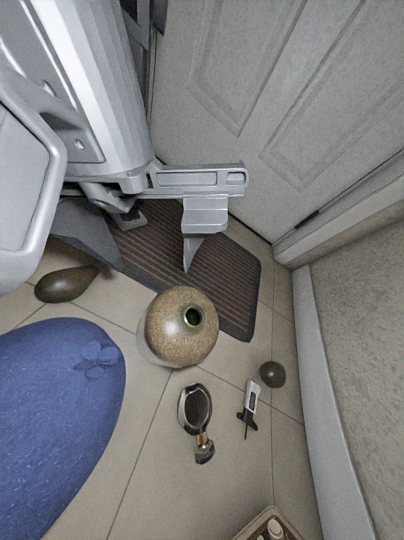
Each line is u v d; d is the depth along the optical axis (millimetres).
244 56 468
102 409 193
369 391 387
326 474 378
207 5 449
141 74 219
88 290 353
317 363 487
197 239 115
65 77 54
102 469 257
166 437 302
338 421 395
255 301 582
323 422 415
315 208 661
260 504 328
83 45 54
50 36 51
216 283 534
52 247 363
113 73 61
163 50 513
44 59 51
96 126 63
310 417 440
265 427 393
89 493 246
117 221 452
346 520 341
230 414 369
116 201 93
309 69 450
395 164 501
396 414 349
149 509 263
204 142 626
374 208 523
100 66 58
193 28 470
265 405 418
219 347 433
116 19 60
